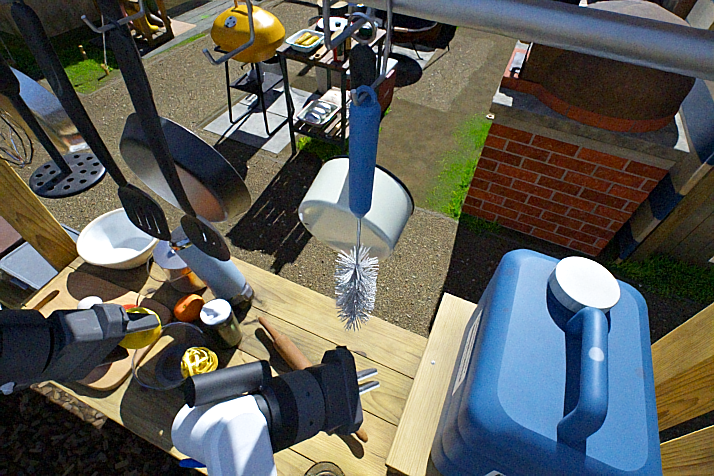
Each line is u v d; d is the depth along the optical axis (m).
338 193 0.448
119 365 0.827
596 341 0.366
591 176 1.906
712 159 1.631
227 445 0.380
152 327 0.527
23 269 1.144
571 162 1.893
